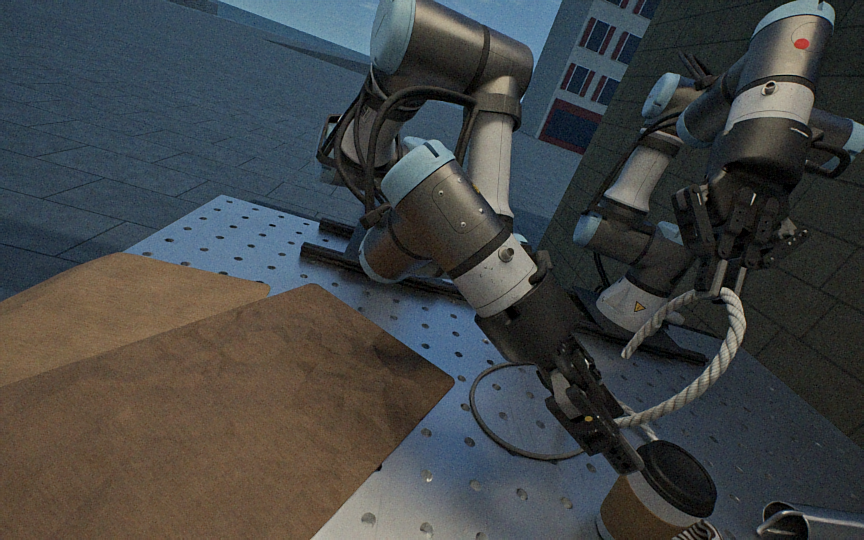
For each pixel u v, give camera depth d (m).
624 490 0.340
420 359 0.507
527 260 0.295
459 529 0.329
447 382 0.484
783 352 1.587
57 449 0.283
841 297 1.446
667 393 0.638
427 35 0.357
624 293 0.756
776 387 0.800
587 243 0.728
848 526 0.416
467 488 0.366
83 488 0.268
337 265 0.656
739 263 0.356
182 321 0.434
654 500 0.314
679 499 0.303
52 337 0.363
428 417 0.427
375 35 0.381
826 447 0.649
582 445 0.273
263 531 0.281
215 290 0.499
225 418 0.348
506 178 0.414
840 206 1.527
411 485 0.350
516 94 0.412
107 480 0.276
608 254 0.733
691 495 0.302
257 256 0.604
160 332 0.410
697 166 2.304
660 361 0.733
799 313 1.568
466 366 0.529
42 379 0.324
